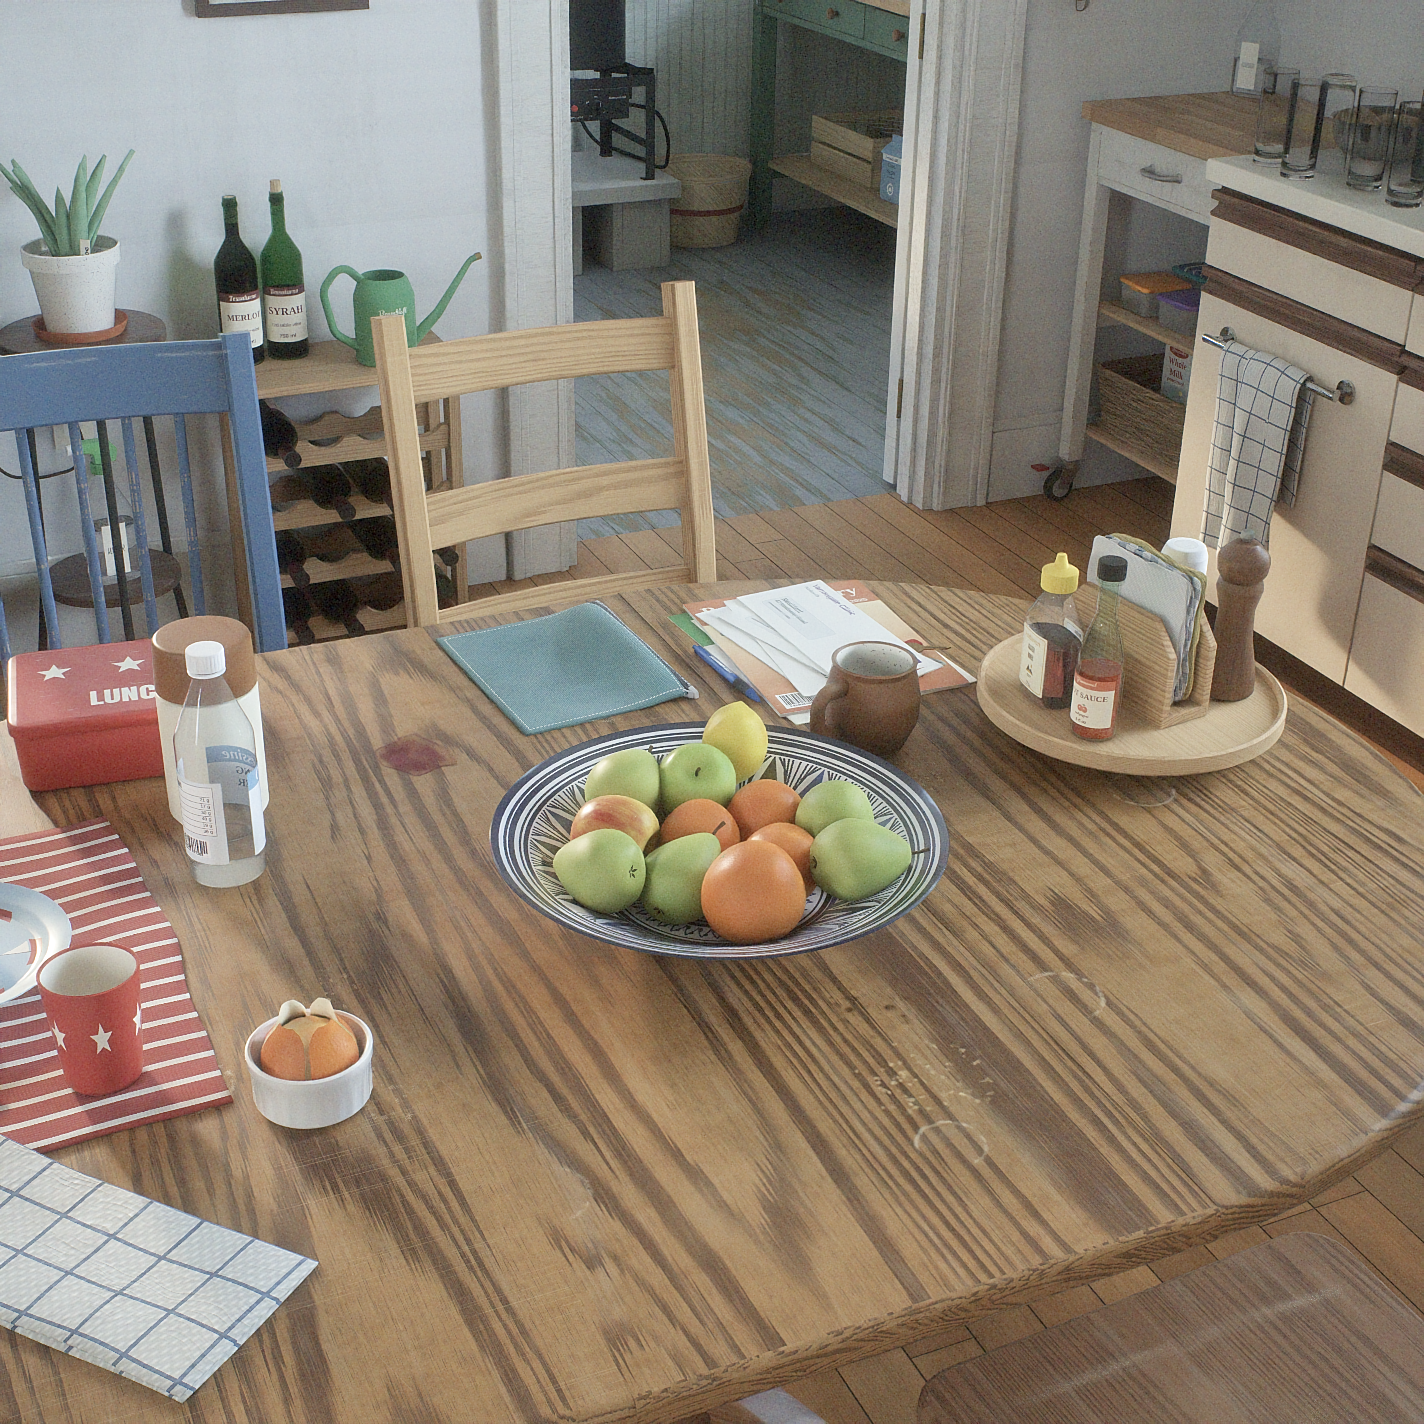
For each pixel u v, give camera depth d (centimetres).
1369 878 174.6
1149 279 430.7
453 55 363.2
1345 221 325.3
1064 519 446.5
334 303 374.2
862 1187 138.4
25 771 182.6
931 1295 129.3
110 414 223.6
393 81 360.8
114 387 223.0
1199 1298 169.7
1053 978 160.6
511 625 216.7
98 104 341.9
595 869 158.6
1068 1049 152.4
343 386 356.6
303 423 381.8
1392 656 336.6
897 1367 223.7
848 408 510.2
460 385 238.1
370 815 181.5
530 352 241.7
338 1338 125.0
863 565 421.9
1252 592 191.6
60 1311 125.6
